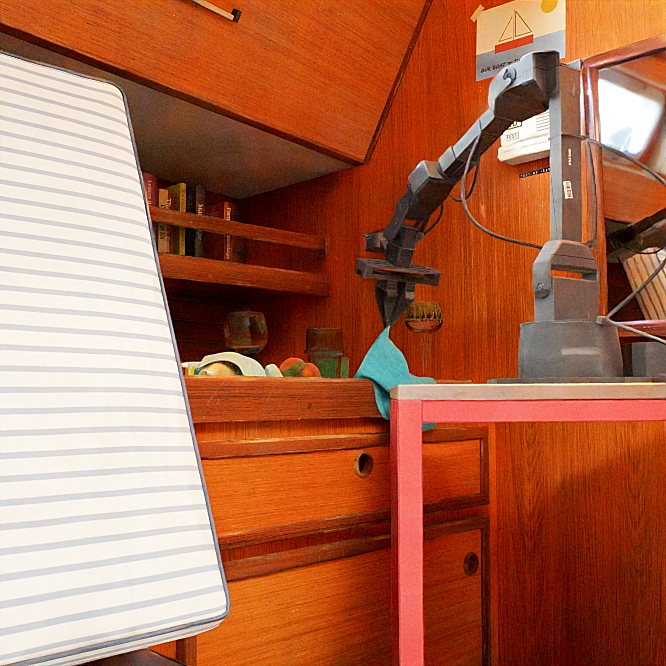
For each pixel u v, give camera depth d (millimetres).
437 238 1710
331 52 1638
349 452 1264
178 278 1637
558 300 1012
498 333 1585
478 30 1660
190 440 873
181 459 849
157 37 1338
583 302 1038
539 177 1537
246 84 1522
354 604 1251
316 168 1919
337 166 1903
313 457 1209
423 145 1753
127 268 906
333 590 1221
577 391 806
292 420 1201
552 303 1009
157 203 1669
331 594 1217
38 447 740
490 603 1497
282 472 1163
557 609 1455
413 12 1753
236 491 1102
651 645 1324
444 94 1718
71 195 893
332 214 1950
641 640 1337
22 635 663
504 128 1176
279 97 1597
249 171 1942
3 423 727
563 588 1449
